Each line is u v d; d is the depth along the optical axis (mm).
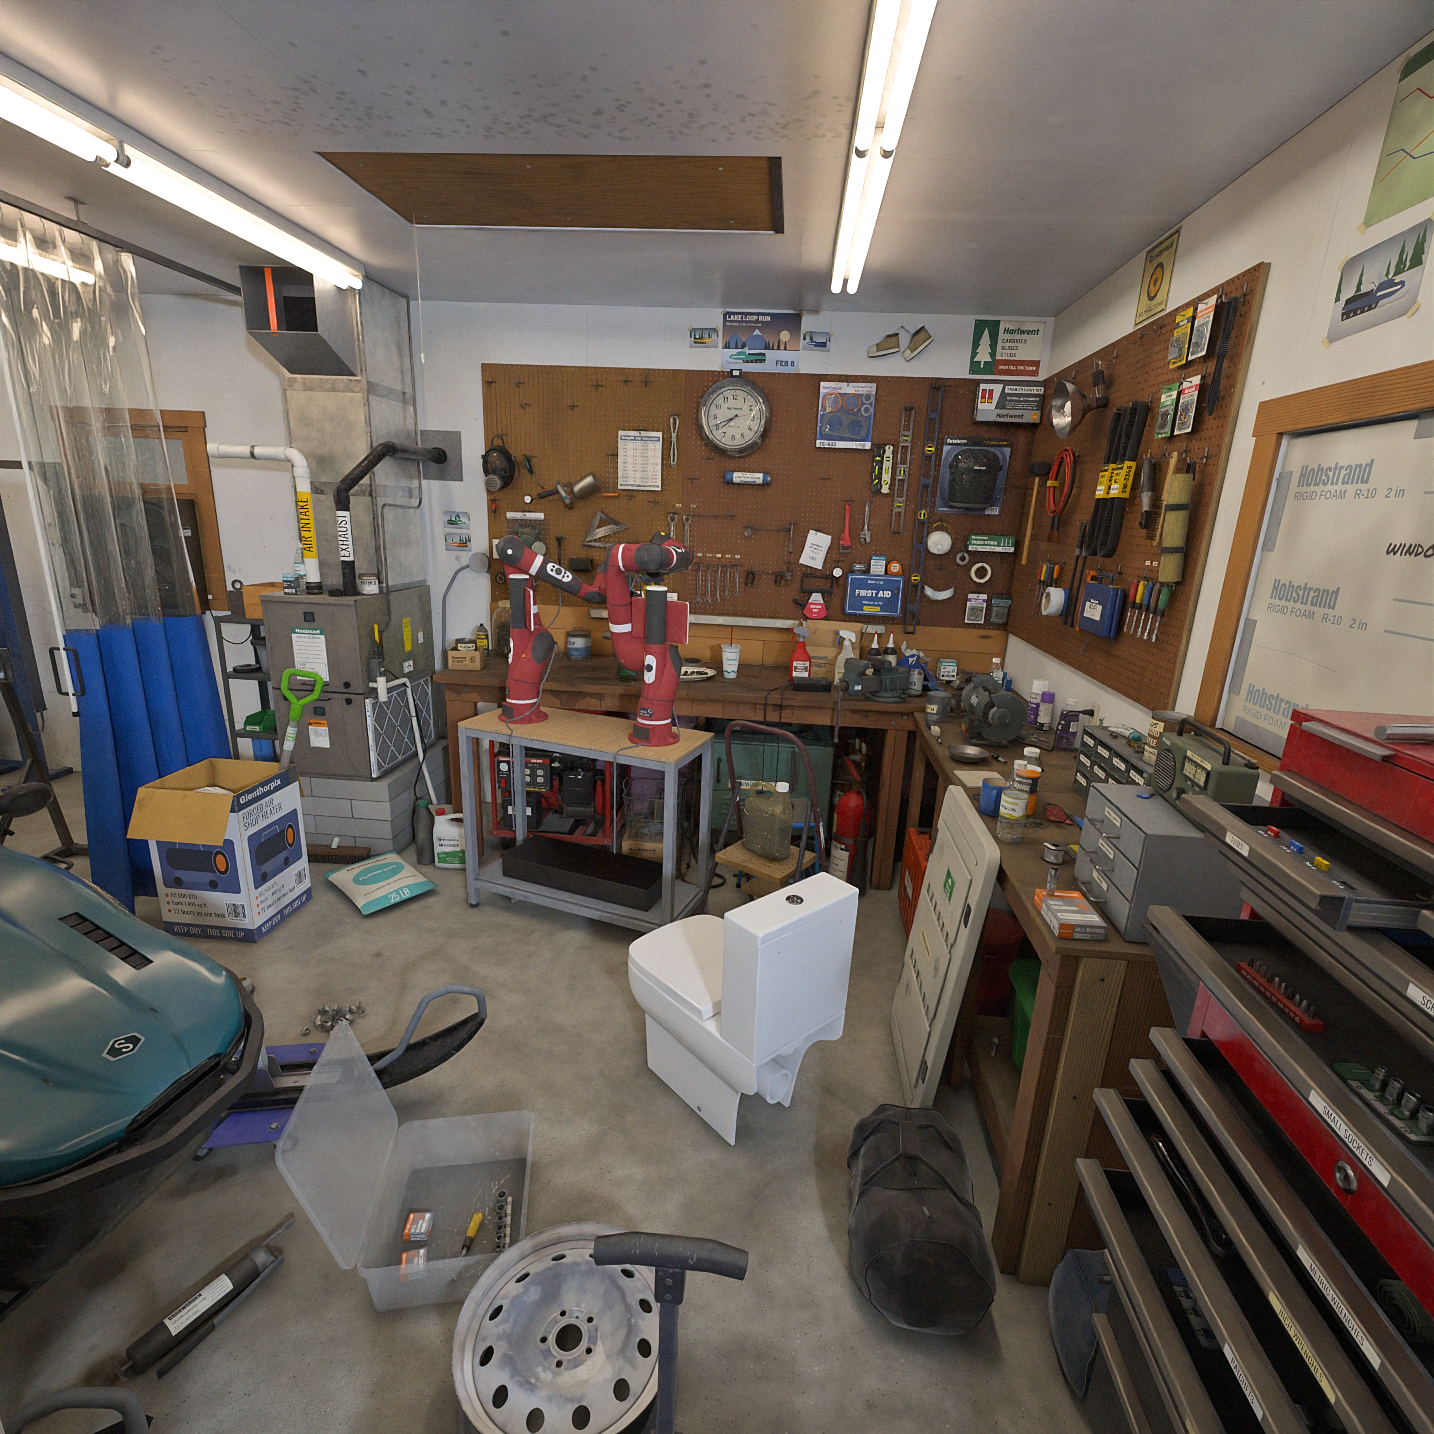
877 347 3591
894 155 2052
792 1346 1635
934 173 2147
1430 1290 754
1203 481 2119
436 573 4161
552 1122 2198
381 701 3672
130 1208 1451
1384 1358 714
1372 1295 827
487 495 3996
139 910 3196
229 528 4196
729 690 3495
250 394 3987
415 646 4024
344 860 3673
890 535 3870
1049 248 2686
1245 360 1977
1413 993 719
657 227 2667
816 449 3789
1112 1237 1116
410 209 2604
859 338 3658
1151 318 2557
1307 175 1796
